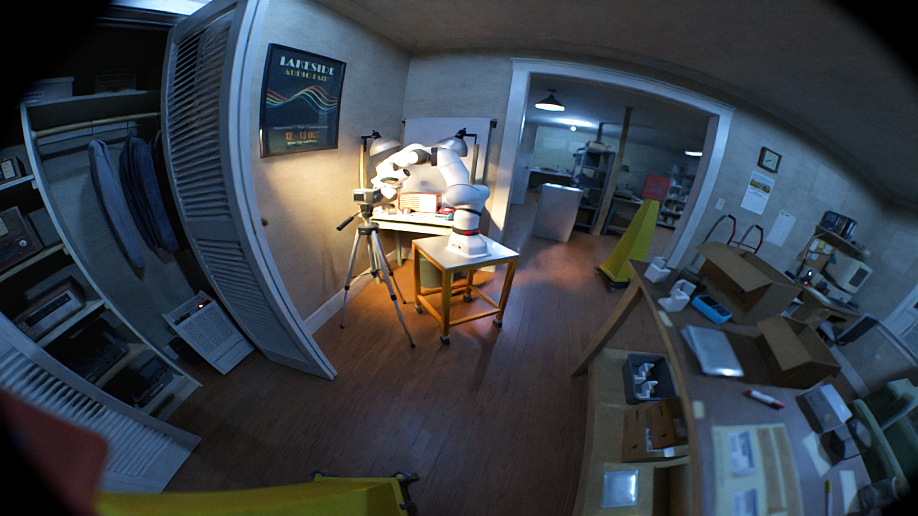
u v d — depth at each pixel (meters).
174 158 0.385
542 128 5.941
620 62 0.925
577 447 0.870
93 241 0.358
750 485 0.122
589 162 3.221
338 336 1.433
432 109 1.477
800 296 0.452
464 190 1.037
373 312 1.682
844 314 0.908
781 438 0.184
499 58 1.098
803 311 1.180
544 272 2.393
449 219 1.503
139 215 0.537
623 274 2.115
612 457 0.641
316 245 1.315
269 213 0.917
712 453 0.214
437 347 1.455
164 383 0.600
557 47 0.942
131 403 0.401
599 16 0.473
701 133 2.298
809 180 0.912
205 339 0.832
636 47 0.714
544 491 0.650
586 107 2.806
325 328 1.477
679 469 0.479
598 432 0.763
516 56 1.065
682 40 0.461
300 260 1.220
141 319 0.686
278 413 0.852
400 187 1.542
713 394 0.339
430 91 1.368
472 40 0.977
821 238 1.129
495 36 0.905
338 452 0.746
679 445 0.529
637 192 6.521
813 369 0.247
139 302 0.677
